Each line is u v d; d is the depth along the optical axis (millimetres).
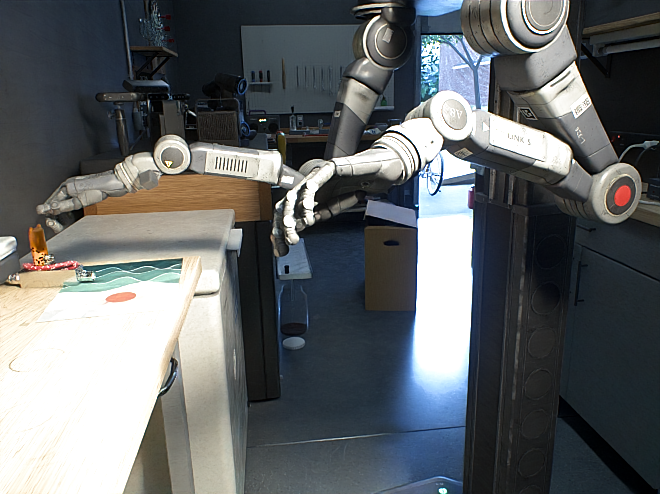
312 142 4653
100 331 802
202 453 1357
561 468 1817
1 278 1003
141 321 834
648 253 1534
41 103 1825
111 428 563
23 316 866
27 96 1721
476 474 1180
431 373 2453
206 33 4837
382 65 1031
